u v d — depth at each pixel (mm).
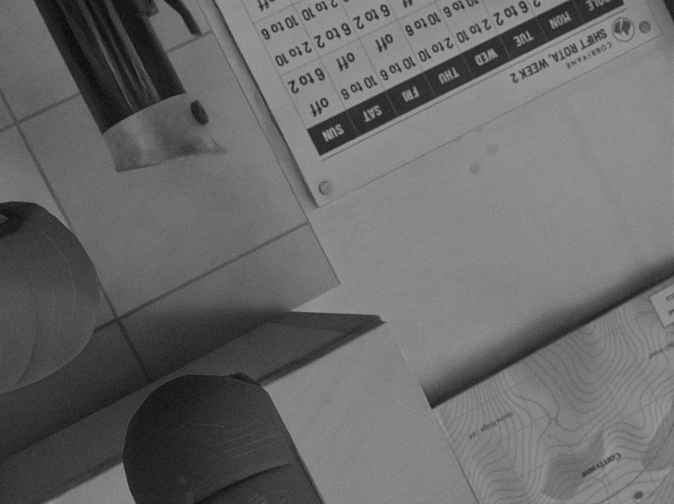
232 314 859
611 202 924
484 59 906
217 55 864
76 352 138
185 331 853
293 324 754
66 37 757
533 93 911
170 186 855
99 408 841
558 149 918
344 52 887
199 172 859
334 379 557
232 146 864
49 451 727
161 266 852
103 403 841
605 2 924
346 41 887
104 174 847
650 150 931
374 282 889
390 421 561
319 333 628
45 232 135
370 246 890
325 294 883
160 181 854
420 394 564
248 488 135
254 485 135
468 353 900
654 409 905
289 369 563
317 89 882
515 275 909
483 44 906
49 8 757
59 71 844
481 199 906
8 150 836
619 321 903
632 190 928
